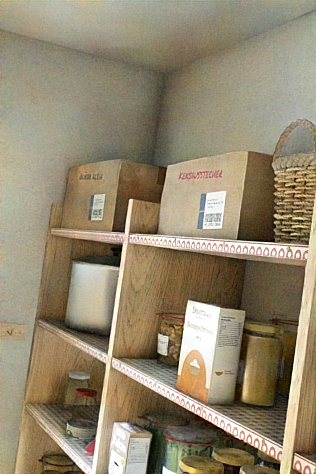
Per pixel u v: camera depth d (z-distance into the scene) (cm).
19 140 209.8
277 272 157.3
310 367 93.3
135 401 156.6
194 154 203.3
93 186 189.4
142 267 156.5
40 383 212.0
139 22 183.7
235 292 167.8
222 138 189.4
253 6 161.8
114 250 201.5
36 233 212.9
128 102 225.4
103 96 221.5
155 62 219.4
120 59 221.4
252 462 129.8
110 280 190.3
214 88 197.7
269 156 122.2
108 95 222.3
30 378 210.6
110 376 153.8
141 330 156.8
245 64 183.7
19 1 180.2
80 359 217.6
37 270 213.3
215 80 197.9
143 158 228.3
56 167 215.2
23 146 210.4
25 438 210.4
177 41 195.3
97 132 220.9
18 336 209.2
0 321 208.7
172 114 221.3
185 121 212.0
